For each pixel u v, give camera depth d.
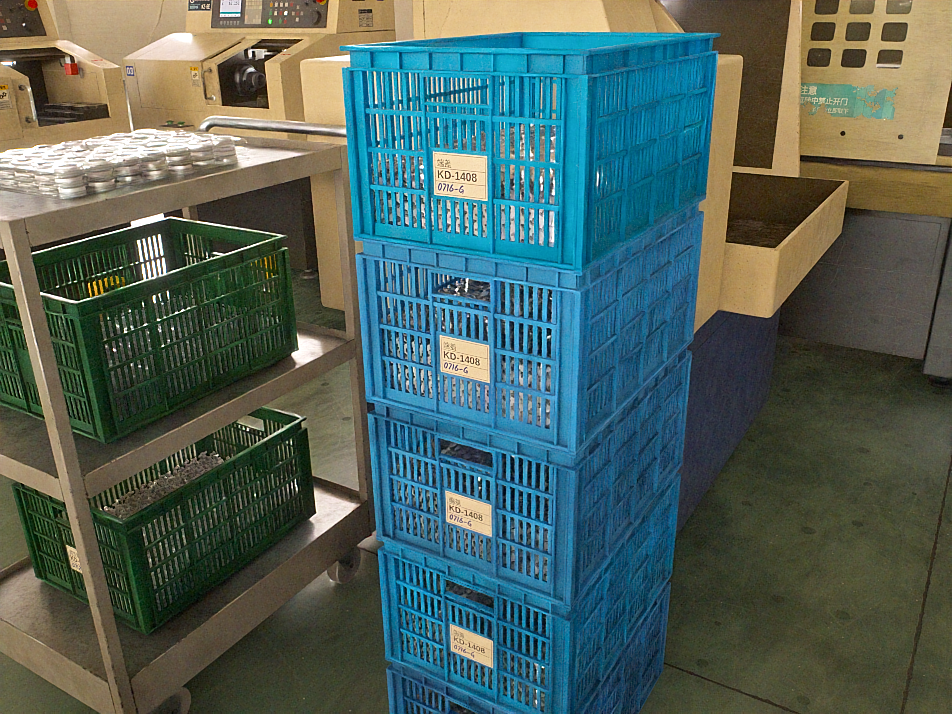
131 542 1.527
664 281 1.326
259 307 1.695
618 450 1.282
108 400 1.436
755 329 2.458
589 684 1.388
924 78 2.571
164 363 1.569
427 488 1.290
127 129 3.918
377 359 1.258
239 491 1.746
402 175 1.121
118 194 1.381
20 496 1.691
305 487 1.933
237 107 4.124
